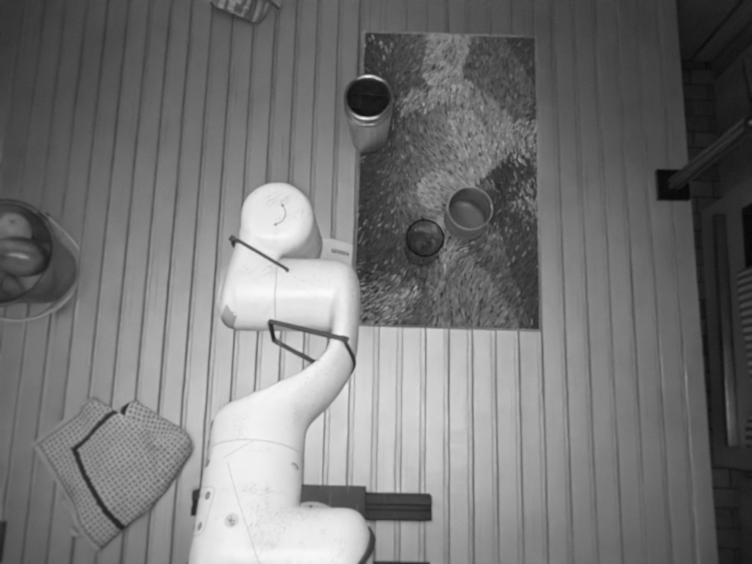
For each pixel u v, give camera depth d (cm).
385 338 124.5
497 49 135.7
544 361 123.7
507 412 121.9
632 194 130.1
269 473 56.4
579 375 123.3
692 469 120.0
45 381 124.1
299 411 61.1
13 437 121.8
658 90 134.4
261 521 53.9
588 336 125.1
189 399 122.3
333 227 129.9
